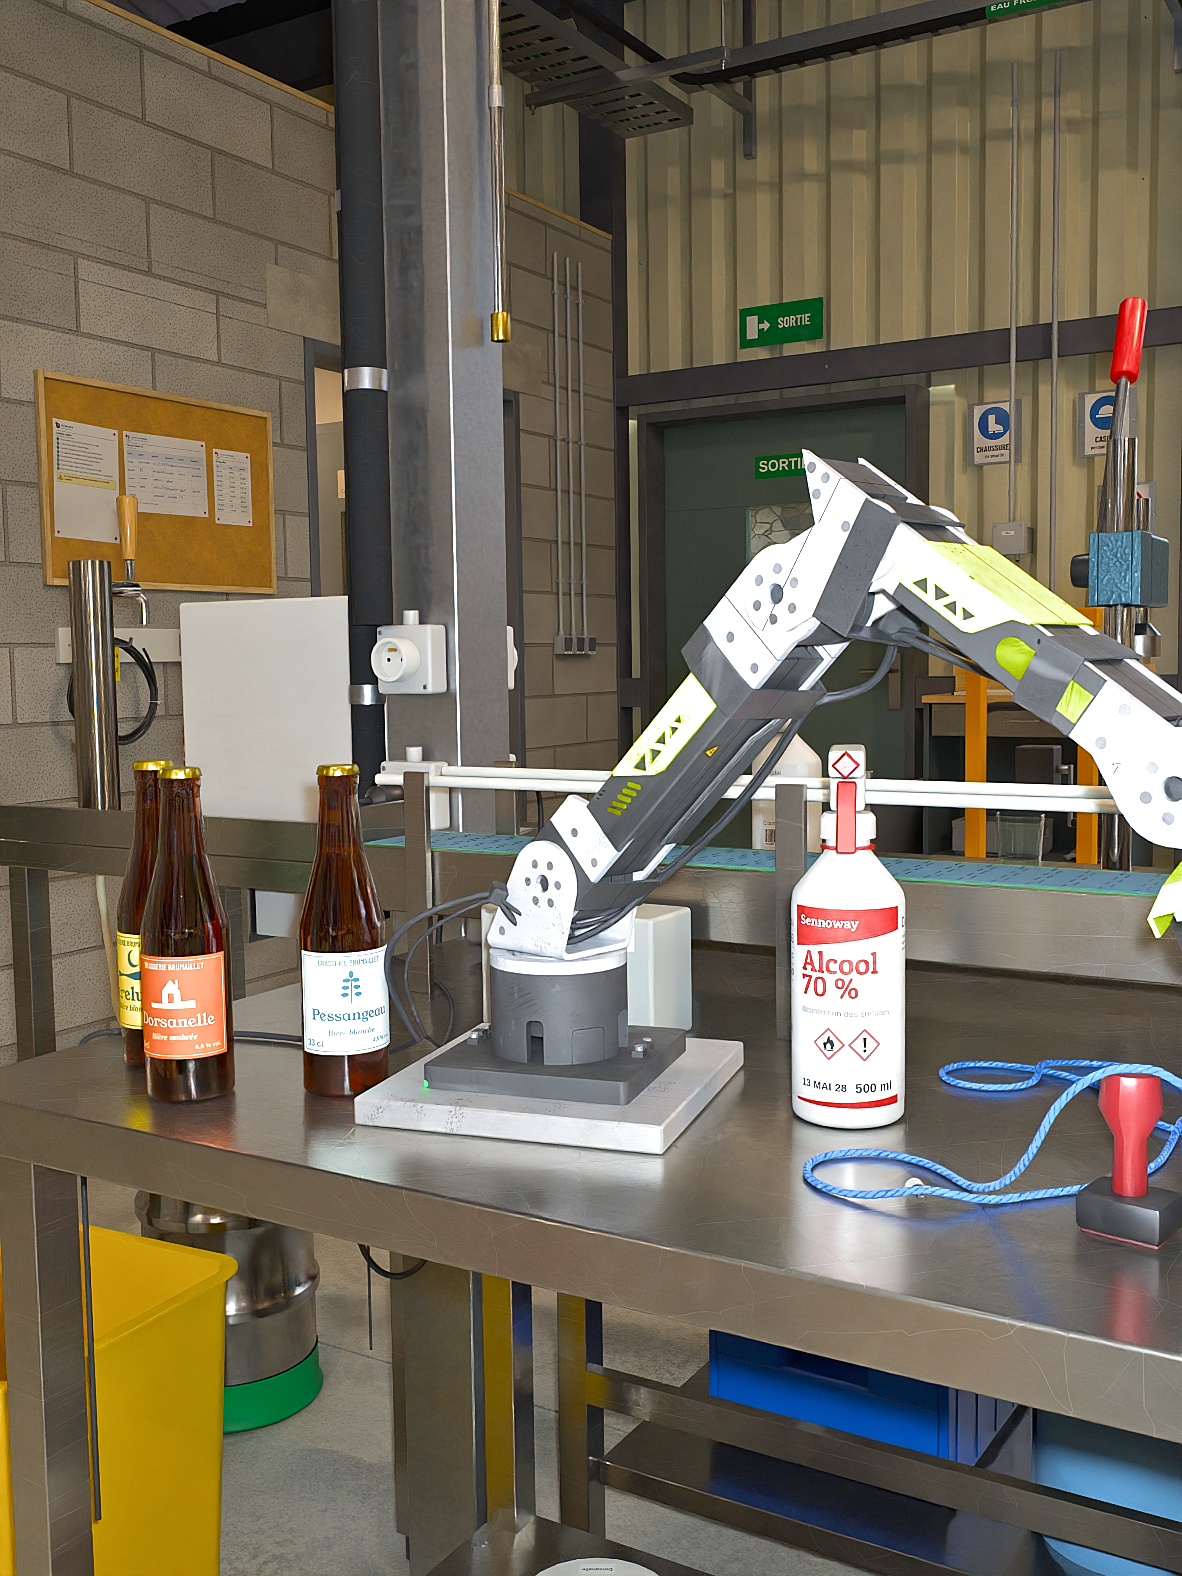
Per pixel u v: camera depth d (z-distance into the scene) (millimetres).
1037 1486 1491
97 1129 983
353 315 1592
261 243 4416
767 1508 1671
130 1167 969
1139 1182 761
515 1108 940
